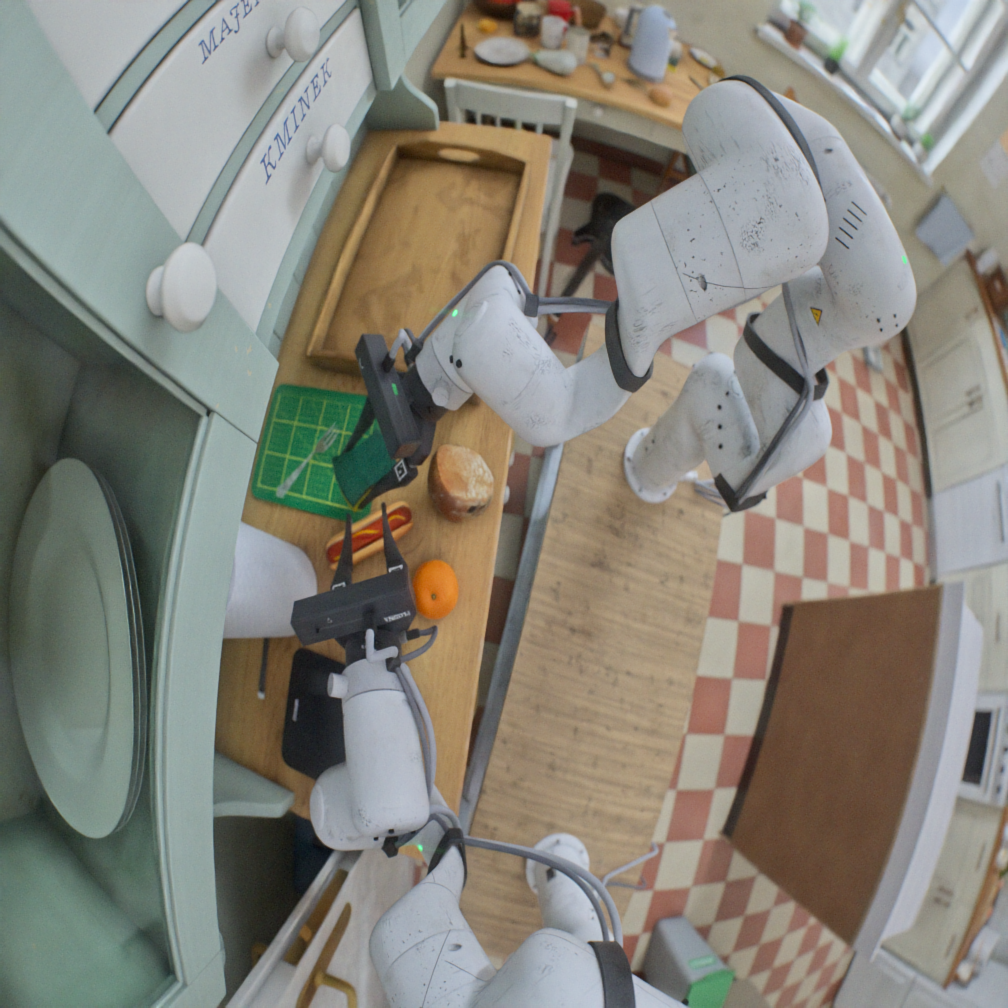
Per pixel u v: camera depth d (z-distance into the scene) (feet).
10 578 0.546
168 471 0.733
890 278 0.542
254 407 0.762
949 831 2.433
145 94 0.281
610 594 2.340
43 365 0.627
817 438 1.083
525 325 1.066
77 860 0.510
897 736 2.041
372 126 2.445
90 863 0.522
